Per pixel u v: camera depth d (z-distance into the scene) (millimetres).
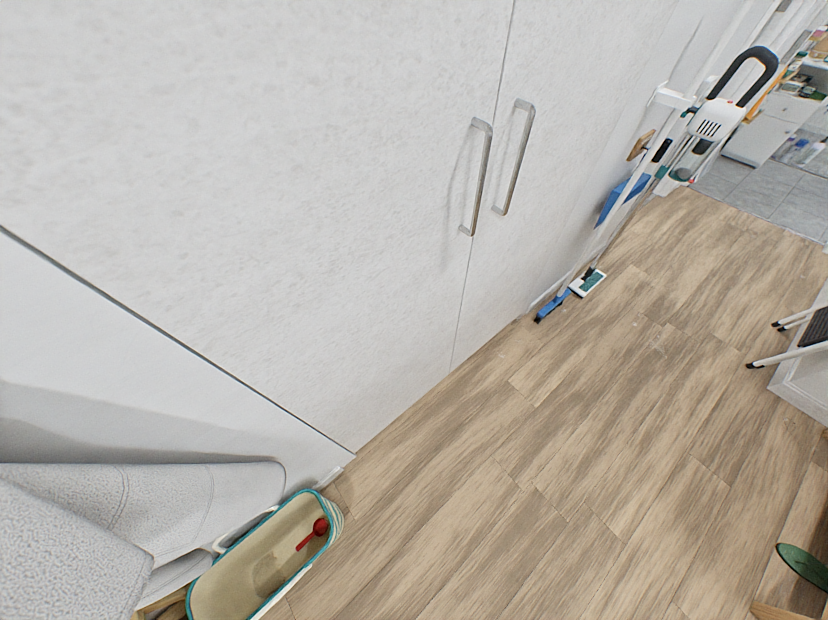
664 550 1074
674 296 1717
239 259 334
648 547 1080
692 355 1506
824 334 1227
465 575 1044
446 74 354
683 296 1716
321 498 936
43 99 182
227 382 455
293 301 431
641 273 1820
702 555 1065
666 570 1044
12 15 159
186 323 343
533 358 1511
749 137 2354
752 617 975
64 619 248
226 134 253
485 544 1092
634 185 1097
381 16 271
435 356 1066
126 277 273
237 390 482
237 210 299
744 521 1119
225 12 208
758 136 2315
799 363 1375
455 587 1027
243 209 302
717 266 1843
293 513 1024
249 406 532
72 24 172
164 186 248
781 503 1149
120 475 362
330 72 274
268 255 355
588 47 497
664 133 856
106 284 267
